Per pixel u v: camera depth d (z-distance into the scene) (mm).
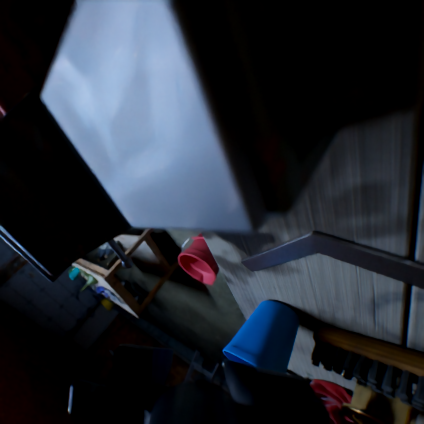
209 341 3576
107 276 1658
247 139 62
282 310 282
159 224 106
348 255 180
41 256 161
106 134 83
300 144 74
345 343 239
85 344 7212
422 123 116
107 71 63
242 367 153
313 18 51
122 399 140
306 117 65
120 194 110
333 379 346
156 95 58
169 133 64
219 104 52
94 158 102
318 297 243
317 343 257
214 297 2244
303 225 193
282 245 218
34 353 5230
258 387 126
